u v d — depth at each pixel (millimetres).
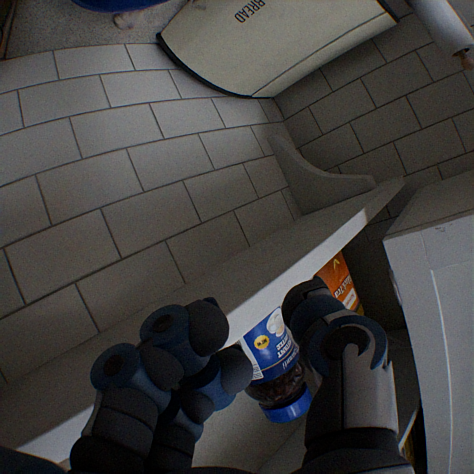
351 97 614
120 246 421
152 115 505
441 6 307
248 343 313
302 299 121
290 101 719
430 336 364
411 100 524
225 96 641
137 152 471
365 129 624
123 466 69
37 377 250
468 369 334
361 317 98
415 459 507
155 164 489
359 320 98
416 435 515
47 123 376
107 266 402
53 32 348
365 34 461
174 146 522
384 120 585
